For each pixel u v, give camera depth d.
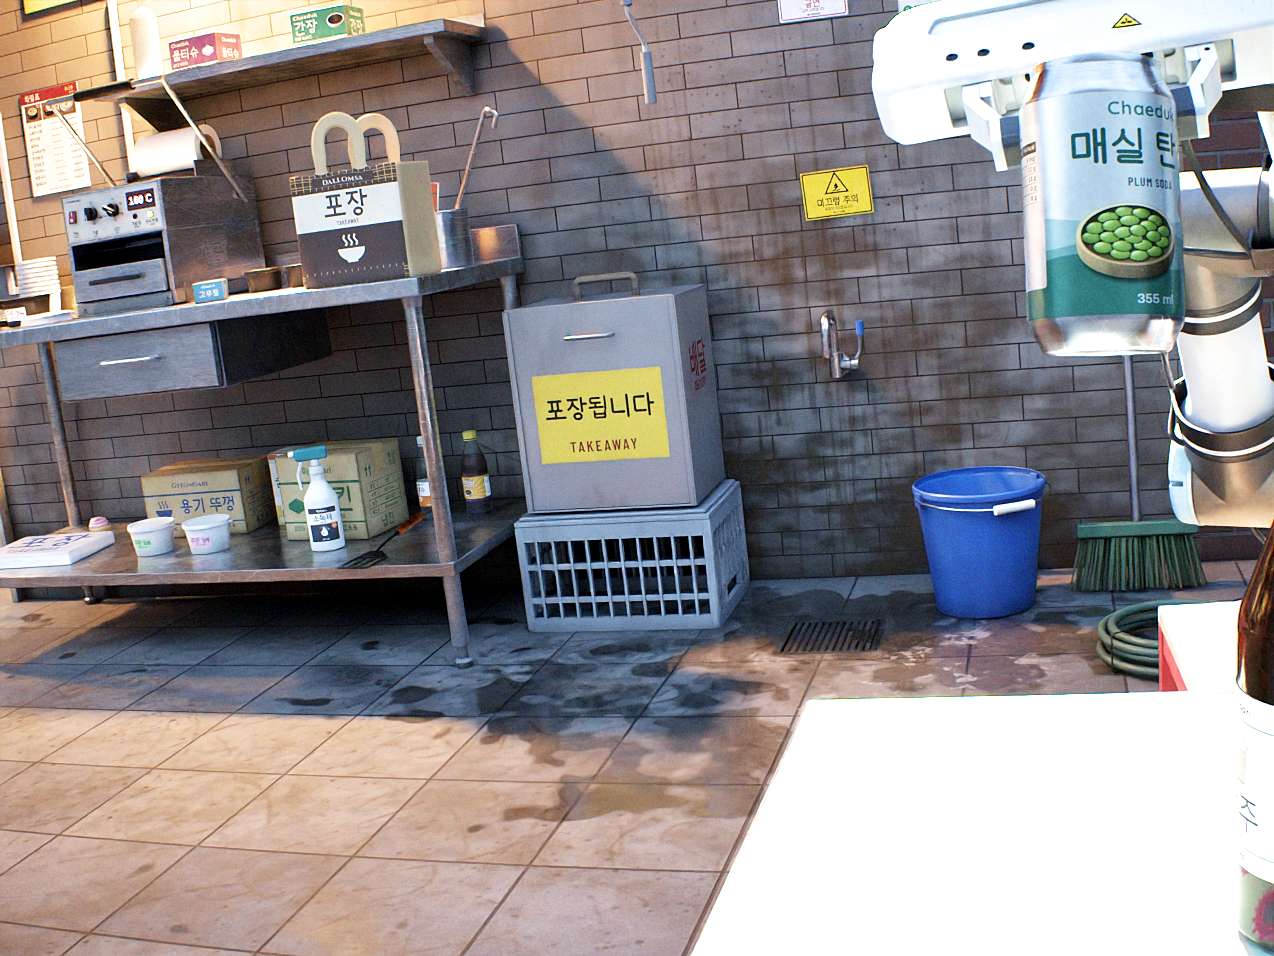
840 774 0.758
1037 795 0.698
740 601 3.269
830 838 0.683
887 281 3.176
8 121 3.752
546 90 3.297
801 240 3.210
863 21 3.053
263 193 3.572
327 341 3.504
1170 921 0.560
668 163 3.256
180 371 3.059
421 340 2.867
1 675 3.324
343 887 2.035
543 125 3.320
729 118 3.191
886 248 3.159
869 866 0.649
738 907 0.633
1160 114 0.533
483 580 3.647
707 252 3.280
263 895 2.030
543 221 3.376
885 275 3.174
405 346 3.556
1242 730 0.519
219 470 3.489
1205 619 1.186
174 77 3.278
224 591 3.892
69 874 2.154
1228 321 0.936
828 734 0.816
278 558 3.188
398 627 3.380
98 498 3.949
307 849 2.179
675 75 3.202
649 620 3.130
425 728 2.672
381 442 3.351
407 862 2.100
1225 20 0.572
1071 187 0.538
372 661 3.132
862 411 3.263
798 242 3.213
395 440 3.391
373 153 3.460
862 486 3.304
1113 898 0.586
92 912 2.014
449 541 2.954
